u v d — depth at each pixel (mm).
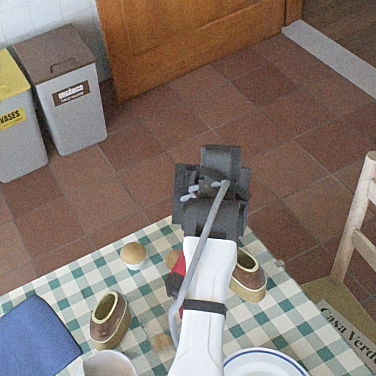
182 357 682
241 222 755
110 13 2645
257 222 2290
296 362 1116
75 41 2611
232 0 2877
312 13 3209
